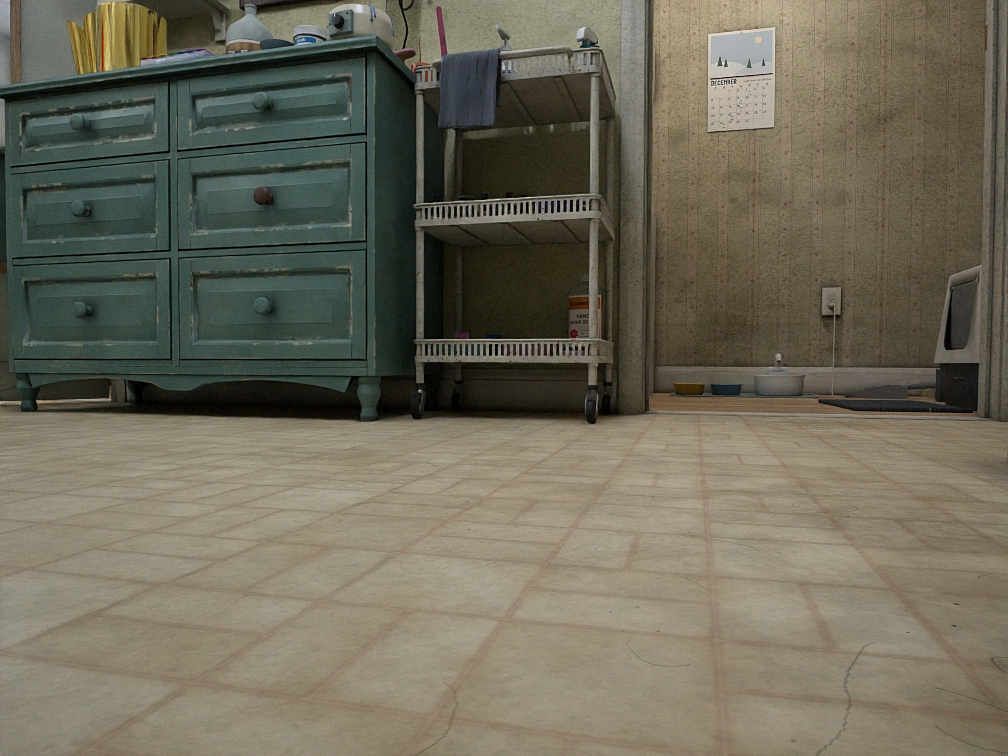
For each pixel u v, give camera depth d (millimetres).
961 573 429
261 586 400
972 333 1941
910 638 326
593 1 1809
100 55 1670
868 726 246
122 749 229
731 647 316
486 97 1505
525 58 1528
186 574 422
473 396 1918
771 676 287
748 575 425
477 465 883
